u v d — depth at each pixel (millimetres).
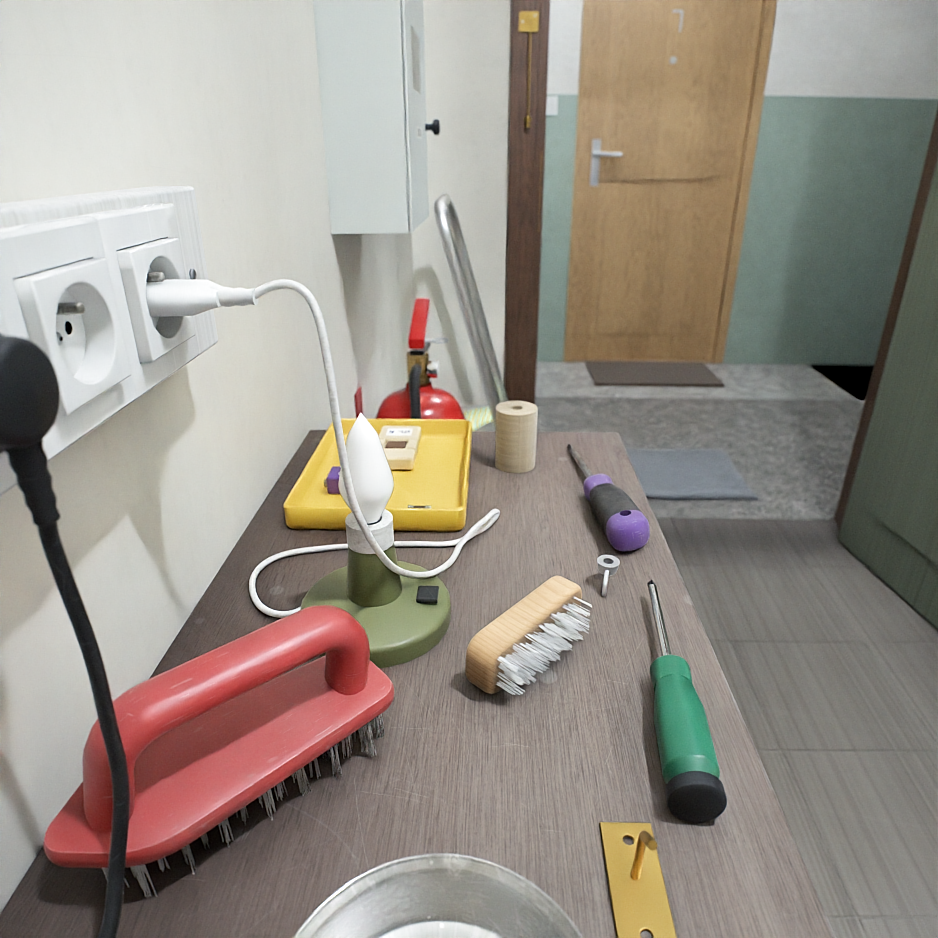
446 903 252
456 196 1654
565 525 554
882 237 3403
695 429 2846
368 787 325
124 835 244
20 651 287
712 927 262
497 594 468
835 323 3609
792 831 1149
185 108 436
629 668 399
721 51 3095
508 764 337
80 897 274
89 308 274
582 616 417
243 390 552
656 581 480
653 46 3100
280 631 303
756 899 272
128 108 366
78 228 262
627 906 269
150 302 308
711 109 3204
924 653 1557
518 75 1522
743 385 3378
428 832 303
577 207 3401
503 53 1514
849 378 3480
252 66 556
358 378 1037
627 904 270
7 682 278
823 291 3538
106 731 239
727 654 1568
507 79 1537
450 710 371
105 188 347
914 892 1042
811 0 2969
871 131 3192
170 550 427
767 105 3167
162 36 401
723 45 3083
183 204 374
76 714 327
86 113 327
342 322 919
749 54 3102
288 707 324
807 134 3213
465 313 1349
